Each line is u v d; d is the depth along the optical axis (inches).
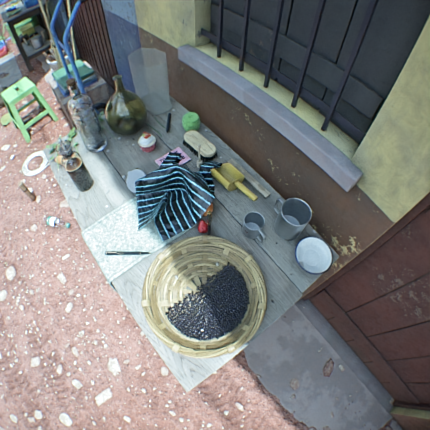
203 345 27.47
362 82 21.53
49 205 67.93
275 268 31.93
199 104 43.69
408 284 30.27
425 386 35.62
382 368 44.90
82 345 52.48
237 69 32.20
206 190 32.84
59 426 43.97
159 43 41.39
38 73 100.19
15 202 68.24
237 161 39.08
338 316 49.86
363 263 36.42
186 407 48.01
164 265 30.96
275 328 55.59
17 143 79.12
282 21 24.05
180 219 34.23
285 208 33.49
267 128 33.73
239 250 31.02
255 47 29.63
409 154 19.33
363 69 20.66
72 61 46.94
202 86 39.70
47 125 82.38
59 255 61.68
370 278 36.66
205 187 33.01
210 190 36.31
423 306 29.48
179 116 43.31
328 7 19.09
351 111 24.76
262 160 38.91
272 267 31.98
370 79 20.73
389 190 23.25
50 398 46.55
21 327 53.09
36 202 68.18
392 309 35.43
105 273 30.96
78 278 59.27
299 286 31.01
